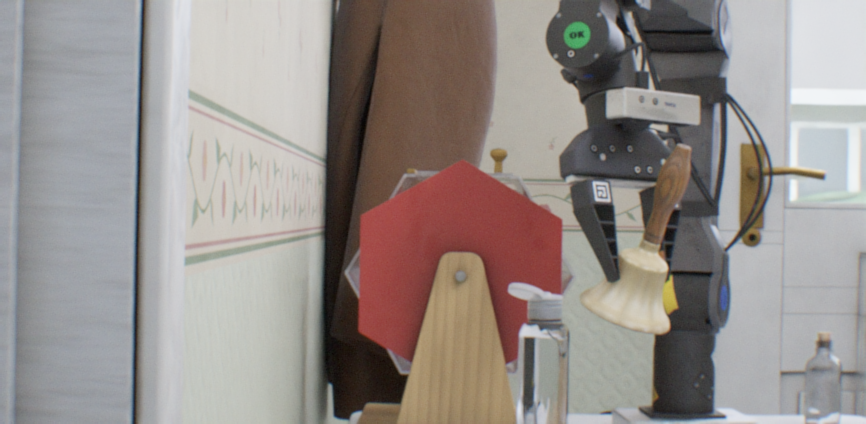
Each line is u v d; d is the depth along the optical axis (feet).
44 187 2.635
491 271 6.058
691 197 6.618
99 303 2.626
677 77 6.676
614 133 5.621
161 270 2.652
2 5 2.609
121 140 2.637
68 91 2.641
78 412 2.618
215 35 3.607
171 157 2.673
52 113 2.640
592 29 5.515
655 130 5.880
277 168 5.155
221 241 3.777
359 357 7.634
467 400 5.968
